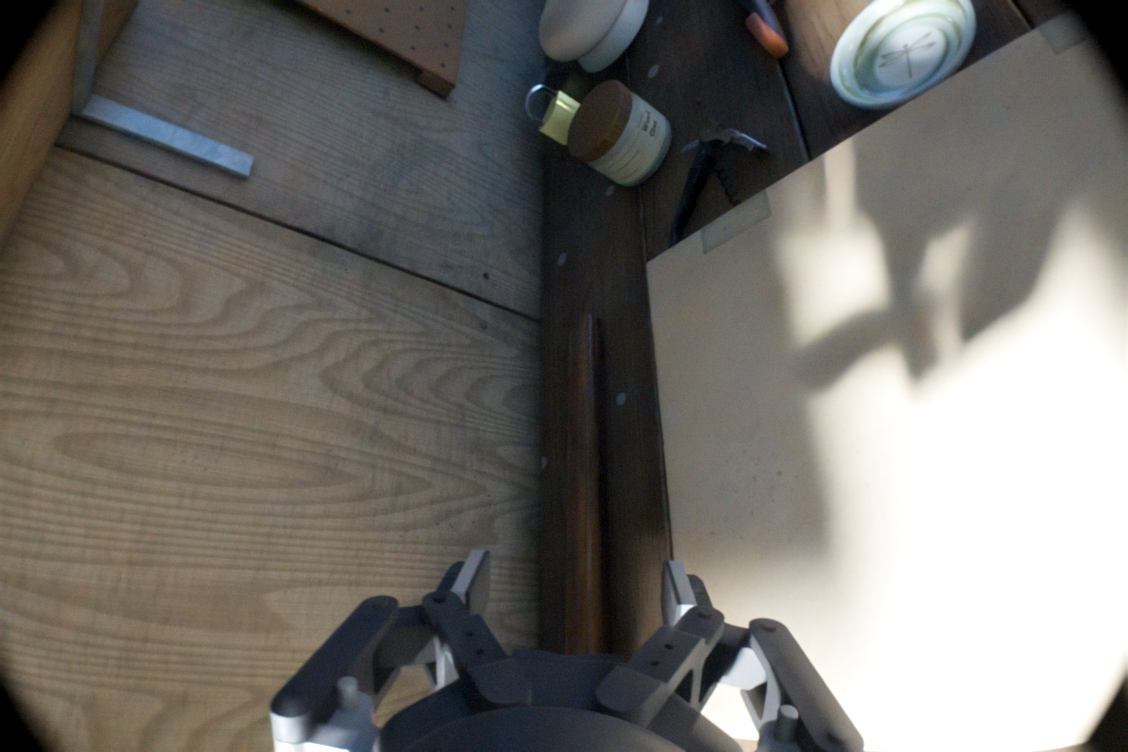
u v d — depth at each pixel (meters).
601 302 0.533
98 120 0.366
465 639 0.143
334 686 0.128
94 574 0.301
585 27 0.571
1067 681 0.163
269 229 0.444
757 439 0.293
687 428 0.331
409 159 0.565
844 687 0.226
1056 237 0.201
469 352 0.538
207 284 0.399
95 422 0.326
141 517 0.328
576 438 0.496
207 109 0.436
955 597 0.202
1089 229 0.191
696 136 0.483
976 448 0.210
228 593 0.348
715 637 0.159
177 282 0.385
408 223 0.539
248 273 0.422
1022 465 0.195
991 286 0.218
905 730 0.202
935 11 0.314
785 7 0.433
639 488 0.436
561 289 0.594
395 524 0.438
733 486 0.297
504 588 0.483
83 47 0.307
